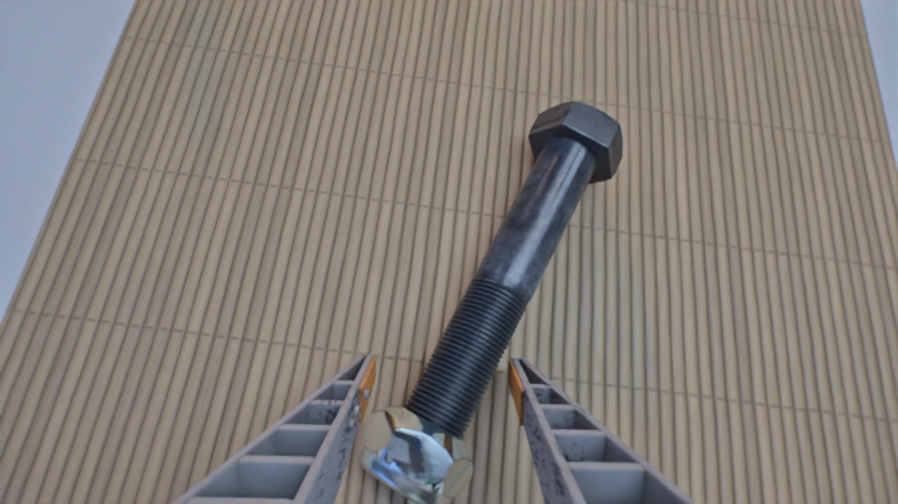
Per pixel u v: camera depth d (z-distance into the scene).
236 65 0.193
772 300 0.176
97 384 0.152
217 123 0.184
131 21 0.196
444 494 0.126
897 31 0.226
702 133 0.197
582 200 0.184
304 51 0.197
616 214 0.183
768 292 0.176
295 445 0.102
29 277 0.161
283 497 0.090
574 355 0.165
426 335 0.163
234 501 0.077
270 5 0.203
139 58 0.191
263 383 0.155
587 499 0.089
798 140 0.199
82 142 0.178
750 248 0.182
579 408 0.114
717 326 0.171
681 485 0.154
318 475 0.086
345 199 0.177
